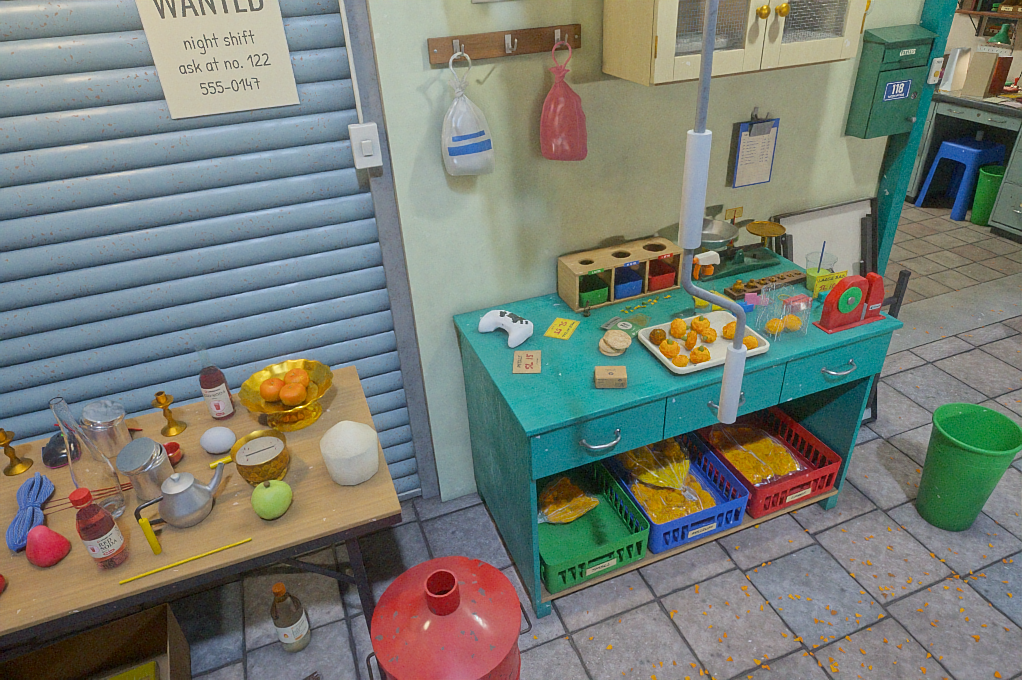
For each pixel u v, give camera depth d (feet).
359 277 6.441
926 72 7.095
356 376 5.988
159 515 4.623
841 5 5.911
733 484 7.069
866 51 6.989
